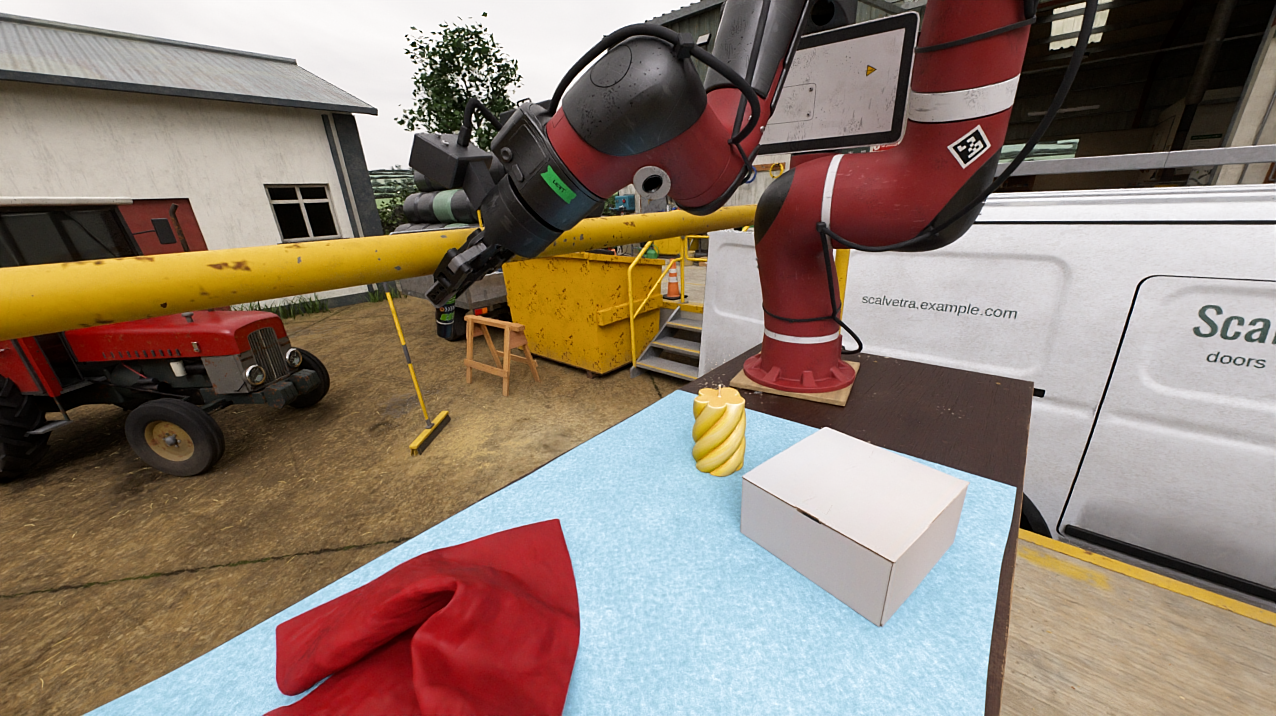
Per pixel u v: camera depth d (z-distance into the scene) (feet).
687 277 21.930
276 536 8.546
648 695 1.077
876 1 15.713
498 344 19.686
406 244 1.556
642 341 16.193
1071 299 4.946
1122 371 4.729
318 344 20.972
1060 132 44.505
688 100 1.159
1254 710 3.290
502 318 23.609
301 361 12.614
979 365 5.550
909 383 2.732
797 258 2.377
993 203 5.791
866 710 1.025
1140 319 4.611
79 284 1.031
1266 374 4.147
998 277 5.370
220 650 1.240
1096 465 4.999
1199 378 4.409
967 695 1.045
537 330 16.572
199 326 10.631
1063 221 5.005
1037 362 5.196
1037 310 5.155
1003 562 1.417
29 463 10.720
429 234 1.636
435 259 1.630
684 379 14.974
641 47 1.110
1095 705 3.368
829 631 1.212
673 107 1.144
